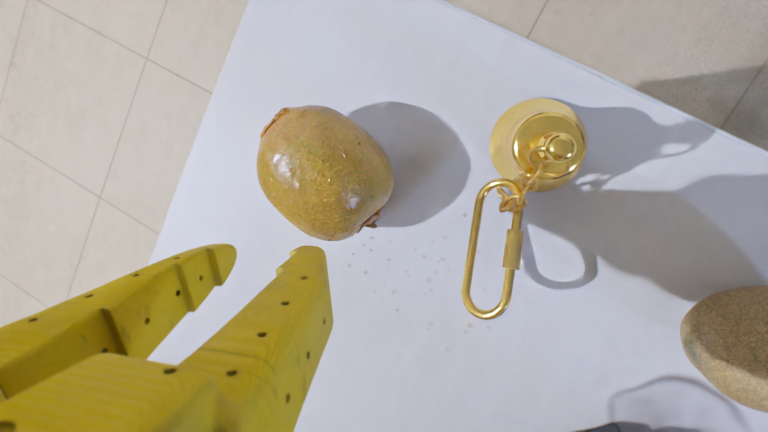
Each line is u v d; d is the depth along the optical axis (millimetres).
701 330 143
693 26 916
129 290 88
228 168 203
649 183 164
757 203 156
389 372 199
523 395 186
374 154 156
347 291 198
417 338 193
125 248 1331
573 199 171
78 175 1335
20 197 1401
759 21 888
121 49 1239
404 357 196
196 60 1189
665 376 171
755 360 125
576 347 178
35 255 1420
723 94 920
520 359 184
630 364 174
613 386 177
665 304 168
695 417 171
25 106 1346
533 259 177
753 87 906
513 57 169
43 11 1282
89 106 1290
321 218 153
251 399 58
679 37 924
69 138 1323
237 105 198
